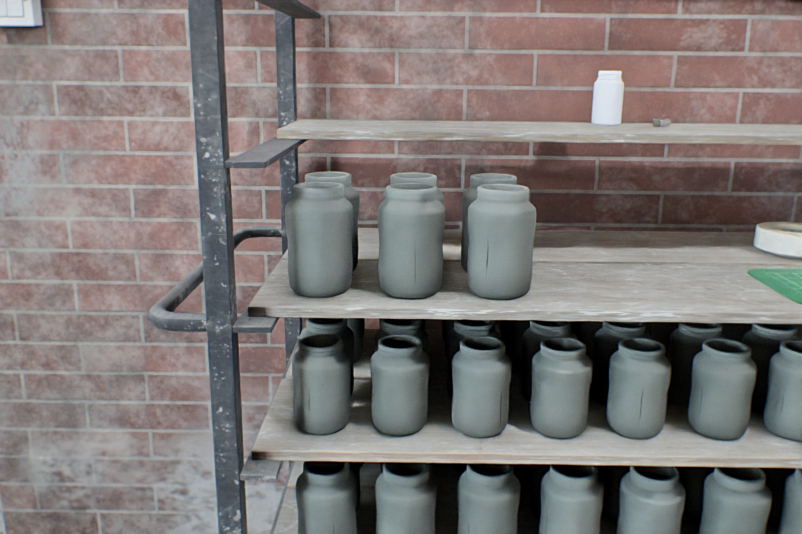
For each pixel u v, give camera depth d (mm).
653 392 951
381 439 971
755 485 982
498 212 888
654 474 1042
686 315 890
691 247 1218
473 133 1075
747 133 1093
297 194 904
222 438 896
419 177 1041
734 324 1173
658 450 950
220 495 915
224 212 827
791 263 1121
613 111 1228
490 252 903
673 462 938
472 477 1001
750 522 984
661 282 1012
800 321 891
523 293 924
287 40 1271
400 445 956
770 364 988
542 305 906
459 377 960
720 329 1042
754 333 1059
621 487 1020
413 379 952
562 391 949
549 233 1312
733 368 945
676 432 999
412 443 962
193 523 1588
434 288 924
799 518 1002
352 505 1009
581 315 892
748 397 960
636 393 953
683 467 1108
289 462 1469
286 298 923
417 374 954
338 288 923
